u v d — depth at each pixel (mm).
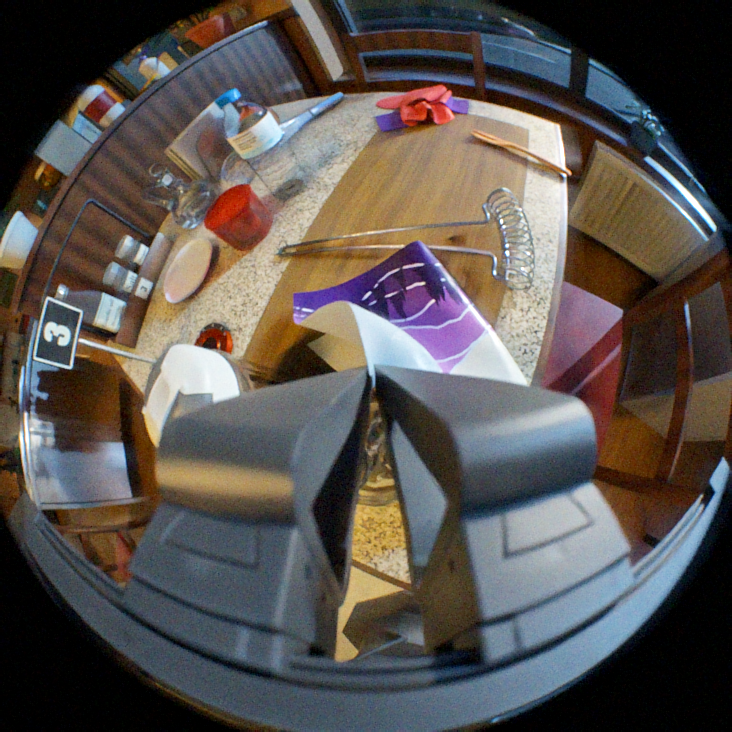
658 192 288
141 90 250
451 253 238
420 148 276
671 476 163
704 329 242
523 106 463
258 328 279
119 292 349
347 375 71
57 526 395
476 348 190
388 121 301
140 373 335
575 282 843
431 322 210
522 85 427
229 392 138
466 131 265
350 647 298
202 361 129
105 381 1159
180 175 515
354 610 311
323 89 710
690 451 470
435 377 57
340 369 207
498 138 245
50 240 249
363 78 477
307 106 382
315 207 296
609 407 378
